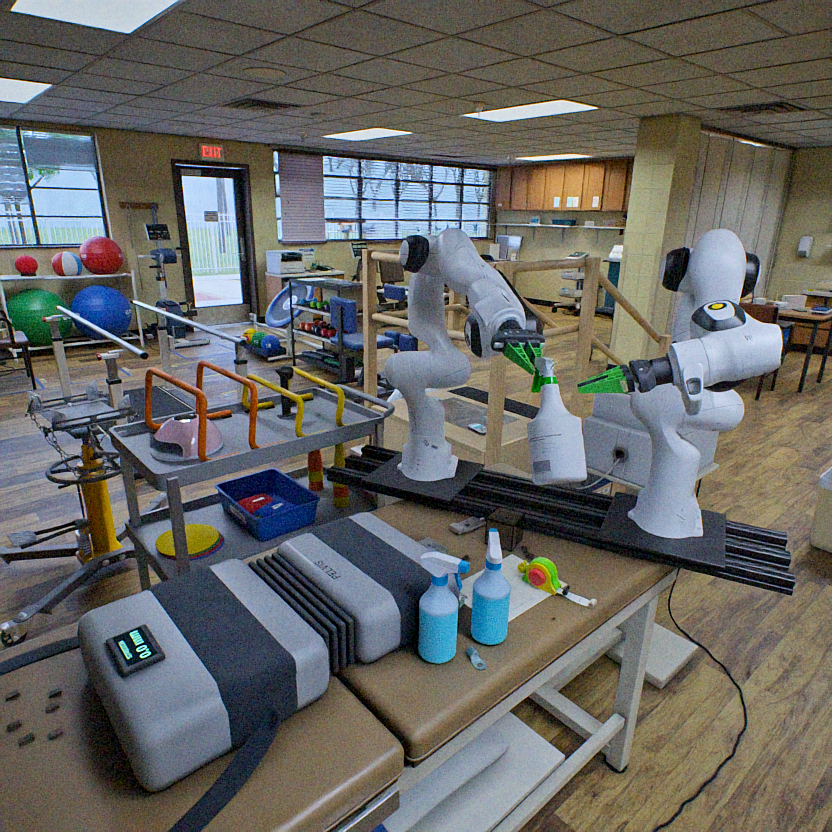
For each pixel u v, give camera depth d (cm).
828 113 510.4
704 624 241.5
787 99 452.4
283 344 738.1
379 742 95.7
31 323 628.5
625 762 176.1
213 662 94.5
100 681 94.5
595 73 382.8
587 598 132.9
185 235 784.8
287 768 91.0
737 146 643.2
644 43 315.5
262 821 83.0
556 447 104.4
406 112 541.7
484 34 304.8
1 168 633.2
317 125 632.6
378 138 729.8
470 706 105.2
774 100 458.6
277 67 382.3
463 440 266.6
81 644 103.8
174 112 566.2
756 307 525.8
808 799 169.2
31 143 643.6
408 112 541.5
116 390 352.3
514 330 123.0
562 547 153.2
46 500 334.1
